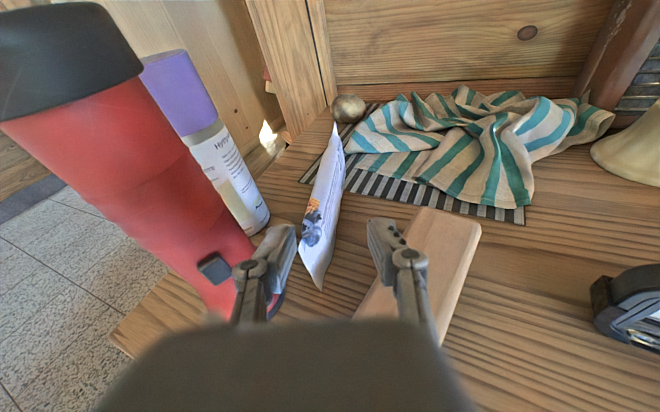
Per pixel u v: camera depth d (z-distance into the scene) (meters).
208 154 0.174
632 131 0.208
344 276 0.188
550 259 0.169
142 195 0.092
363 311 0.124
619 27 0.224
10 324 0.914
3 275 1.129
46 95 0.064
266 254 0.091
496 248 0.182
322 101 0.448
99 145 0.078
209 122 0.167
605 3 0.255
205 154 0.173
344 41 0.380
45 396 0.702
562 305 0.147
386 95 0.415
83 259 1.110
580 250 0.170
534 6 0.276
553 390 0.121
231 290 0.144
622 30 0.219
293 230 0.118
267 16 0.382
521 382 0.125
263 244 0.101
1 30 0.056
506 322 0.146
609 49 0.233
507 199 0.207
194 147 0.167
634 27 0.203
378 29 0.351
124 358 0.742
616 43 0.224
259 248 0.098
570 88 0.315
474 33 0.312
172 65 0.140
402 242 0.091
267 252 0.092
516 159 0.220
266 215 0.241
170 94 0.145
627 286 0.113
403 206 0.230
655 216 0.178
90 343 0.799
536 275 0.163
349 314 0.166
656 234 0.168
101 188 0.085
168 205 0.099
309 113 0.478
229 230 0.131
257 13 0.402
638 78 0.216
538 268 0.166
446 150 0.260
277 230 0.111
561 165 0.232
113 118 0.078
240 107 1.444
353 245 0.208
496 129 0.232
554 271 0.163
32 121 0.068
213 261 0.119
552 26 0.281
